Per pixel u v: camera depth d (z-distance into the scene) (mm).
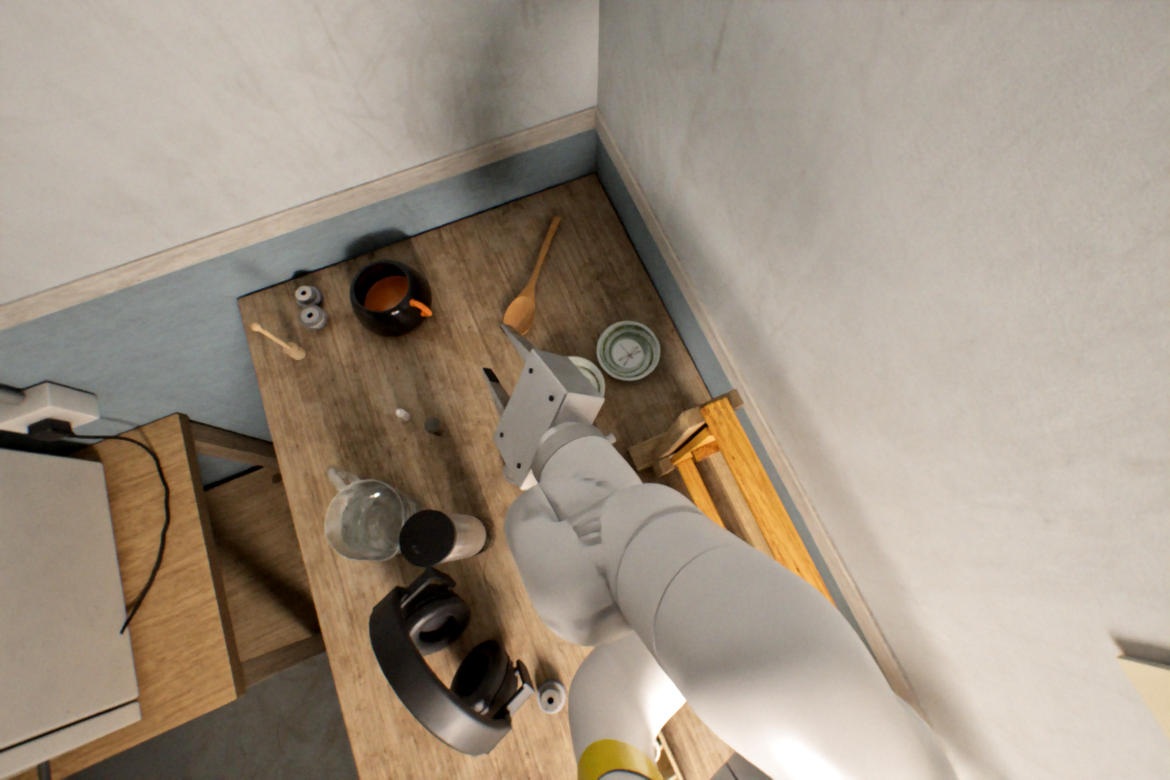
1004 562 339
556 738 626
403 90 595
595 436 456
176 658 892
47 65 439
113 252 632
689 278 660
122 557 938
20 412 768
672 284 735
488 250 823
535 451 480
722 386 705
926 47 254
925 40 253
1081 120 206
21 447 916
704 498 666
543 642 657
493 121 690
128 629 890
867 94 298
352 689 638
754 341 559
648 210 693
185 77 490
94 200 563
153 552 942
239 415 1141
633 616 270
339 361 763
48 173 518
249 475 1415
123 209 586
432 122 651
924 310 320
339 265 810
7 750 664
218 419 1118
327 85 553
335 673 642
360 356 766
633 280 811
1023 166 234
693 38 443
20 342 699
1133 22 181
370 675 642
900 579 468
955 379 318
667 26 475
